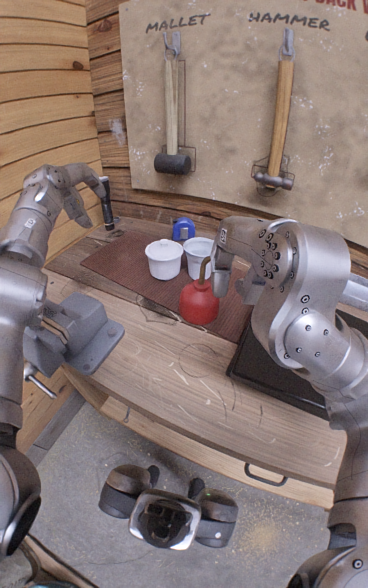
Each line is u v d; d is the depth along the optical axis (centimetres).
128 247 67.9
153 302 51.7
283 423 31.6
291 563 55.1
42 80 37.7
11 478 10.0
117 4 27.4
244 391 36.2
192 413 34.1
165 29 31.0
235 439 30.6
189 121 49.4
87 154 66.0
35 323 20.8
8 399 14.6
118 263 62.1
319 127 35.2
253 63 31.3
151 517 27.8
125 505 36.1
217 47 31.3
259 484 72.4
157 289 54.0
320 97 30.0
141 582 55.6
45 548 62.9
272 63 29.4
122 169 72.0
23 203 21.9
